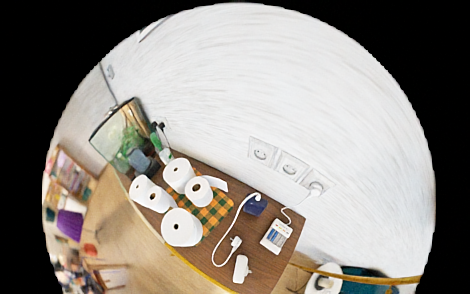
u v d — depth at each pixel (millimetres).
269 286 331
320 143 168
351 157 138
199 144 406
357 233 272
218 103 205
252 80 126
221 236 399
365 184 147
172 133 423
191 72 131
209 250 379
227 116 233
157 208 374
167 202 413
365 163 119
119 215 1168
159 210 393
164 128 393
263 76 111
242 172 427
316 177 233
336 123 113
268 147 252
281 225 391
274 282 337
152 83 164
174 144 514
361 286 315
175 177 371
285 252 379
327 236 443
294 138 198
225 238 397
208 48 68
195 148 448
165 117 328
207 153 437
